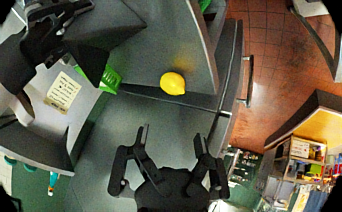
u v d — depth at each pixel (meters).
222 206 2.869
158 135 0.417
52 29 0.077
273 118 1.518
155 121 0.457
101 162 0.476
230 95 0.369
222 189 0.104
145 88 0.597
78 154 0.596
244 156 4.001
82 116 0.604
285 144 1.257
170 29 0.183
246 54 0.926
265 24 0.566
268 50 0.738
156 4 0.143
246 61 0.997
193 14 0.140
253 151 4.044
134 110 0.549
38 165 0.229
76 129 0.578
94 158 0.513
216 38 0.364
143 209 0.076
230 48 0.476
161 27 0.186
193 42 0.190
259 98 1.349
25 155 0.192
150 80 0.420
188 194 0.090
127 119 0.540
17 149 0.169
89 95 0.623
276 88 1.021
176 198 0.091
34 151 0.256
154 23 0.183
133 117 0.527
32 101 0.334
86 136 0.641
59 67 0.434
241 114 1.986
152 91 0.559
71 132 0.551
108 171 0.429
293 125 1.067
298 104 0.939
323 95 0.511
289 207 1.009
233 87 0.377
